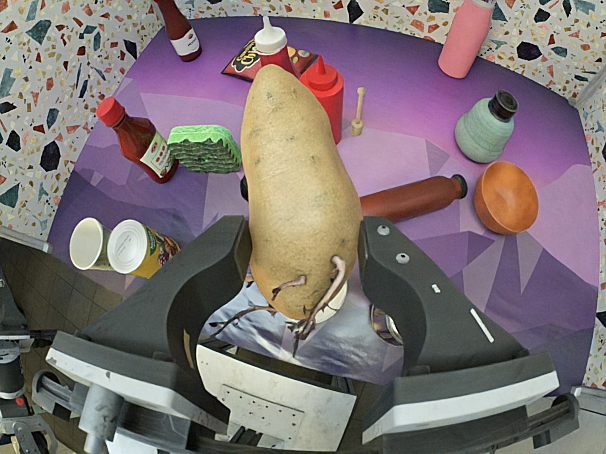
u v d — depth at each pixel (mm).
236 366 662
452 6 424
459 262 405
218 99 525
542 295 373
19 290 1276
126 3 472
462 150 432
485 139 378
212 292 95
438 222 425
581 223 396
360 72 517
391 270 84
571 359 329
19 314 179
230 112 512
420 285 78
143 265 347
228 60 557
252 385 646
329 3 524
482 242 410
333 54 537
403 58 524
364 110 490
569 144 444
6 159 327
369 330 391
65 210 494
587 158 431
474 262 403
